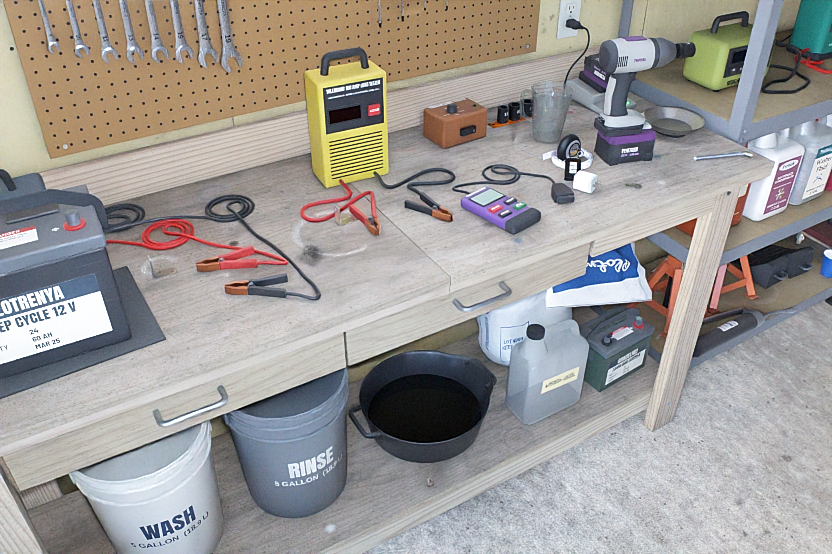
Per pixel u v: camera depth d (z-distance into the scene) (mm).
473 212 1481
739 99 1763
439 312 1422
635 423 2230
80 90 1372
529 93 1963
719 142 1762
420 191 1563
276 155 1668
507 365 2197
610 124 1611
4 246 1024
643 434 2194
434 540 1902
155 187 1556
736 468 2086
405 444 1845
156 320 1209
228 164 1617
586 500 2002
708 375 2399
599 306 2505
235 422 1591
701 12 2177
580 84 1927
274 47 1529
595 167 1653
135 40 1362
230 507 1793
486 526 1936
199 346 1162
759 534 1906
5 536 1159
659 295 2552
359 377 2226
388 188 1569
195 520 1575
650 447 2153
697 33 1947
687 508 1977
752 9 2291
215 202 1517
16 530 1164
